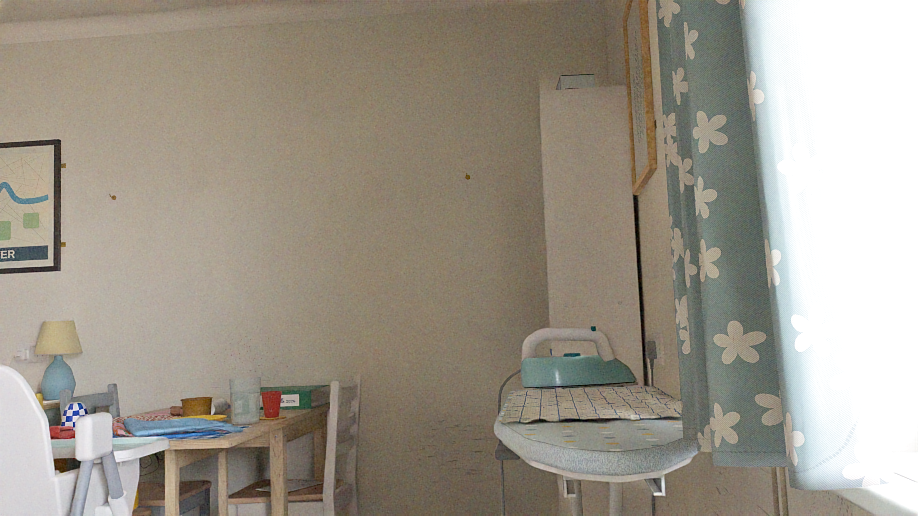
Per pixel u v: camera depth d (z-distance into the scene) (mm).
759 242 755
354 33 3691
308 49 3708
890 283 900
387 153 3629
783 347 644
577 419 1287
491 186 3567
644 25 2244
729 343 757
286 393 3279
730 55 775
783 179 652
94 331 3704
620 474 955
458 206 3575
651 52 2224
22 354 3686
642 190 2561
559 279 2688
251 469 3575
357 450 3357
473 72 3618
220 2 3659
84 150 3782
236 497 3033
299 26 3722
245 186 3686
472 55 3625
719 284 764
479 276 3540
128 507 1994
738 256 760
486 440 3478
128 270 3711
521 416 1324
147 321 3681
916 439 884
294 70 3707
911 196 905
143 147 3753
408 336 3551
